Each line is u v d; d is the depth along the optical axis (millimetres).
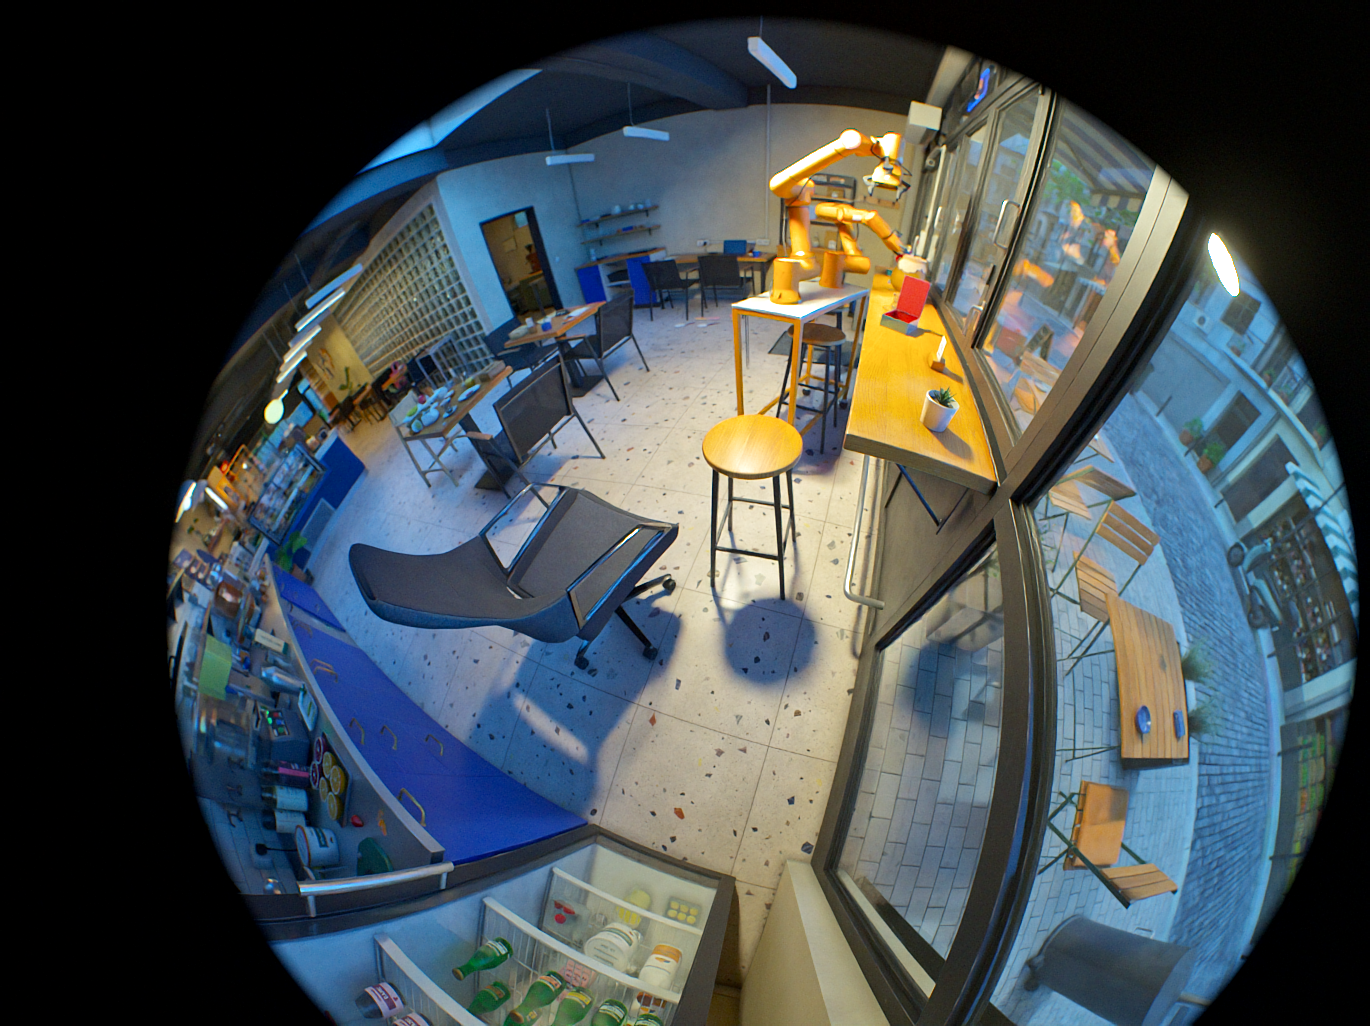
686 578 1630
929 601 851
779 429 1014
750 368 2511
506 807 826
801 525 1769
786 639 1510
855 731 1173
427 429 1224
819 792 1242
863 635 1511
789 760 1297
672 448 2033
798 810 1212
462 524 1821
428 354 2132
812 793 1241
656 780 1250
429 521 1859
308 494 1476
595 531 1214
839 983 363
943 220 828
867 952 429
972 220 537
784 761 1295
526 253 3305
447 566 721
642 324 3168
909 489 1291
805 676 1442
